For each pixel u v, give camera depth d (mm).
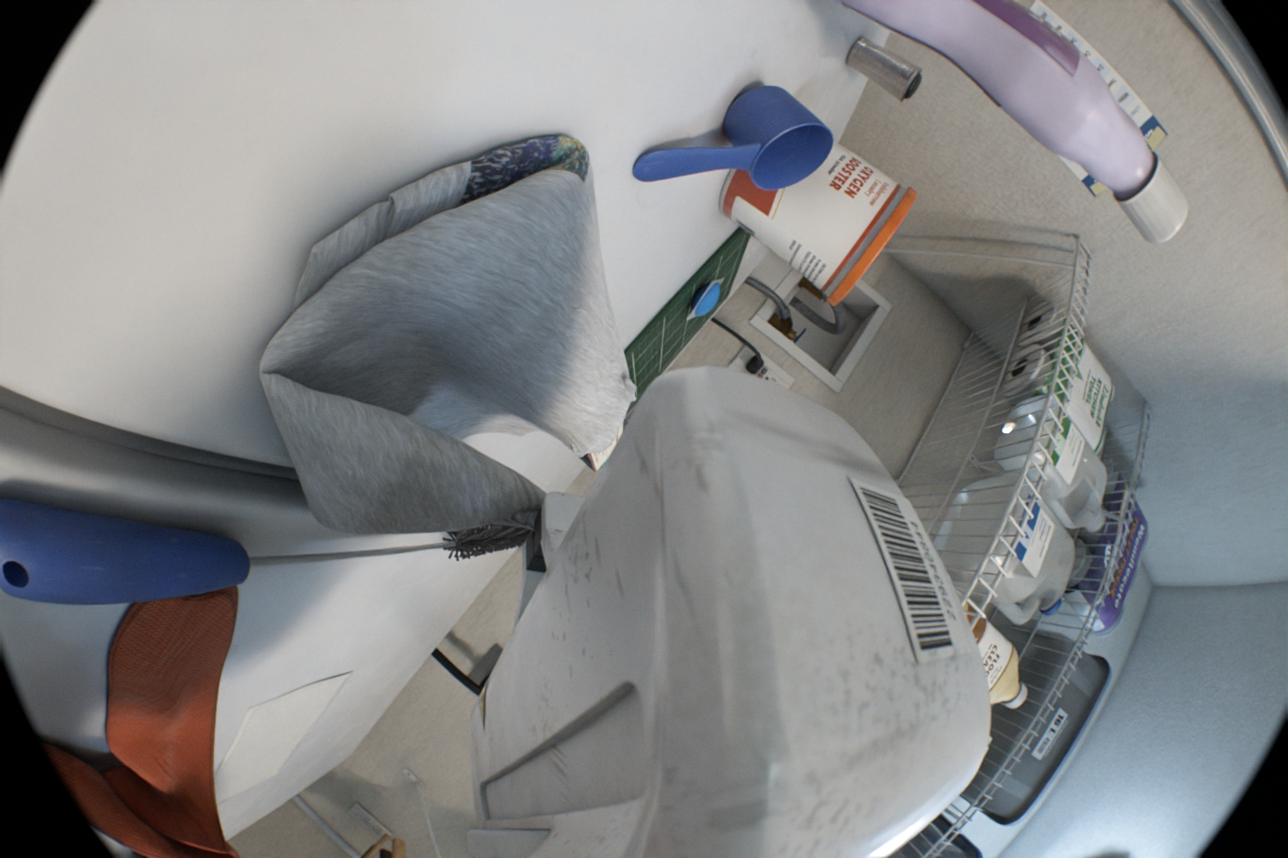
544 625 81
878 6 132
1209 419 342
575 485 748
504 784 94
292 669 193
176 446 86
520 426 235
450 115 94
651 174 202
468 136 106
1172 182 87
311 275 87
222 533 100
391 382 145
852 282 292
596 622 60
